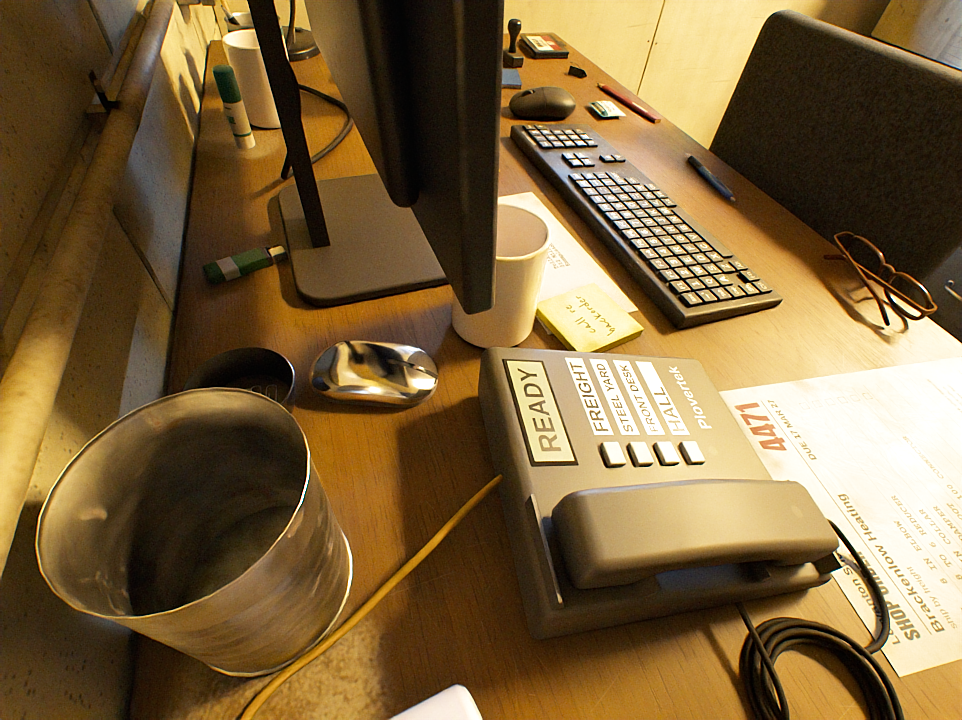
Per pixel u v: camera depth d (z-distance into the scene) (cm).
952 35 136.4
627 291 50.4
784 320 48.9
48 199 28.9
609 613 25.2
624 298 49.4
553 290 49.5
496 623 28.8
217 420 24.2
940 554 33.4
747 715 26.6
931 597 31.4
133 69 40.9
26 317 24.2
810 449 38.6
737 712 26.7
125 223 38.5
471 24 18.4
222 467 27.1
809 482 36.6
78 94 34.7
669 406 36.4
